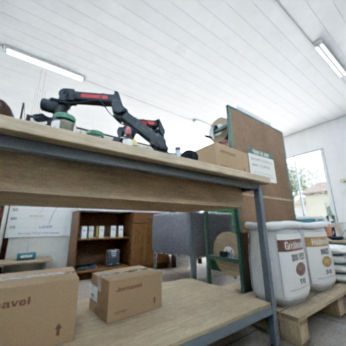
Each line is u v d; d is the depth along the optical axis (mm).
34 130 528
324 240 1497
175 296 1116
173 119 5426
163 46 3212
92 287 968
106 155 670
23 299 648
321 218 3151
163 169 794
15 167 608
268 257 1074
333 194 5270
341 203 5109
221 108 4933
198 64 3577
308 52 3347
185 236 1981
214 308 950
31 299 659
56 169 671
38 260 2099
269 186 1875
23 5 2599
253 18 2788
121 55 3375
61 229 2538
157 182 893
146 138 959
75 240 2245
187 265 2994
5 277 761
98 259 2707
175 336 714
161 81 3992
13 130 503
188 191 987
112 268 2389
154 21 2817
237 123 1782
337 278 1711
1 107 514
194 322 815
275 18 2790
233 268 1581
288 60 3510
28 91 4253
